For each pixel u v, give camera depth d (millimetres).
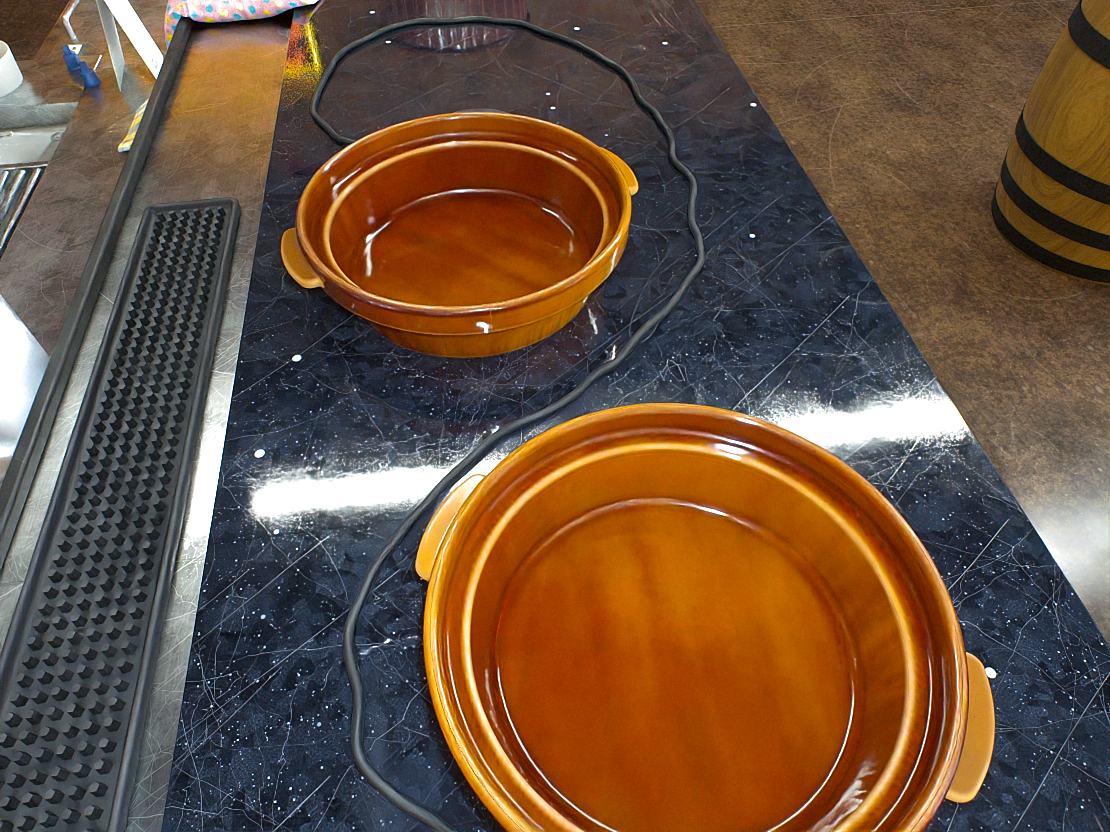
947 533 444
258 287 589
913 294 2154
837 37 3184
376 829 347
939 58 3058
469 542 384
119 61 1148
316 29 877
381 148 612
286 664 397
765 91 2899
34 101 1113
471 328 482
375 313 486
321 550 440
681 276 593
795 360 534
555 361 535
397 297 570
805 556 421
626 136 724
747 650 393
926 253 2270
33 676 404
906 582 368
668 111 753
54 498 467
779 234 626
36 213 936
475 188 652
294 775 362
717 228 632
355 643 404
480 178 647
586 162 602
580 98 771
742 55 3088
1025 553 435
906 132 2704
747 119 742
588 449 422
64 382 539
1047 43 3134
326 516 455
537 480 409
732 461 421
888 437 490
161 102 785
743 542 433
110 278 618
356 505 460
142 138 731
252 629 410
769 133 726
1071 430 1836
